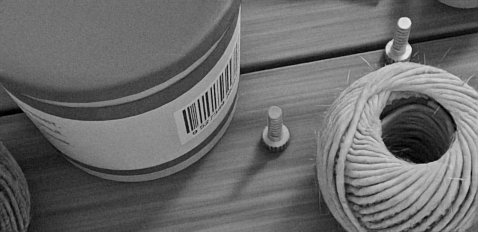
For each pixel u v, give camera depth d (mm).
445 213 367
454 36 484
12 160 410
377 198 365
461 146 368
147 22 339
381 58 471
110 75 326
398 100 391
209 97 391
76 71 328
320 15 486
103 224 434
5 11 345
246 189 439
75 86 325
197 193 439
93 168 428
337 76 467
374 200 366
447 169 364
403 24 440
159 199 439
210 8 338
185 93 365
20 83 328
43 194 443
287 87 466
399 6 486
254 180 441
